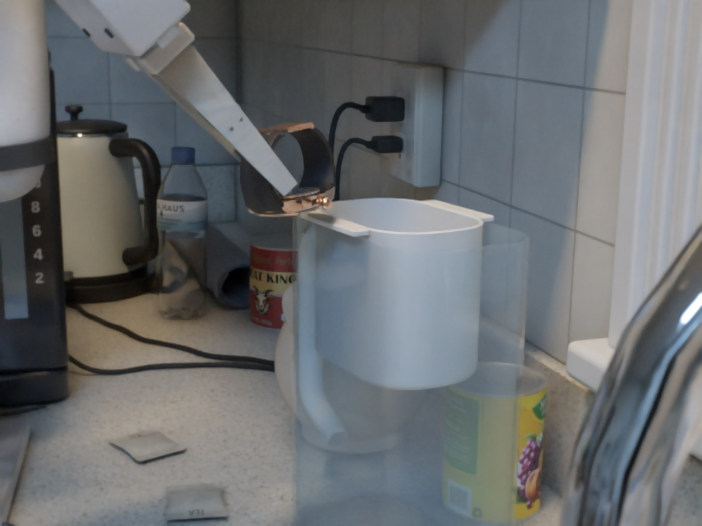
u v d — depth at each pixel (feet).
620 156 2.494
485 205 3.189
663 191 2.286
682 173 2.222
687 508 2.266
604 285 2.594
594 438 0.748
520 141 2.956
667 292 0.743
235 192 6.235
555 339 2.838
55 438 3.125
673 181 2.281
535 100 2.861
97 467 2.934
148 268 4.881
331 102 4.539
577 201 2.689
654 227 2.322
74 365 3.752
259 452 3.045
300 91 4.972
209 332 4.147
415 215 2.548
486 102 3.141
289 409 3.371
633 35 2.324
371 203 2.564
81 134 4.451
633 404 0.733
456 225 2.417
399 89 3.528
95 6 1.764
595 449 0.744
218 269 4.473
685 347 0.724
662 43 2.281
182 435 3.158
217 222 6.224
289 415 3.322
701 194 2.193
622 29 2.455
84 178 4.469
